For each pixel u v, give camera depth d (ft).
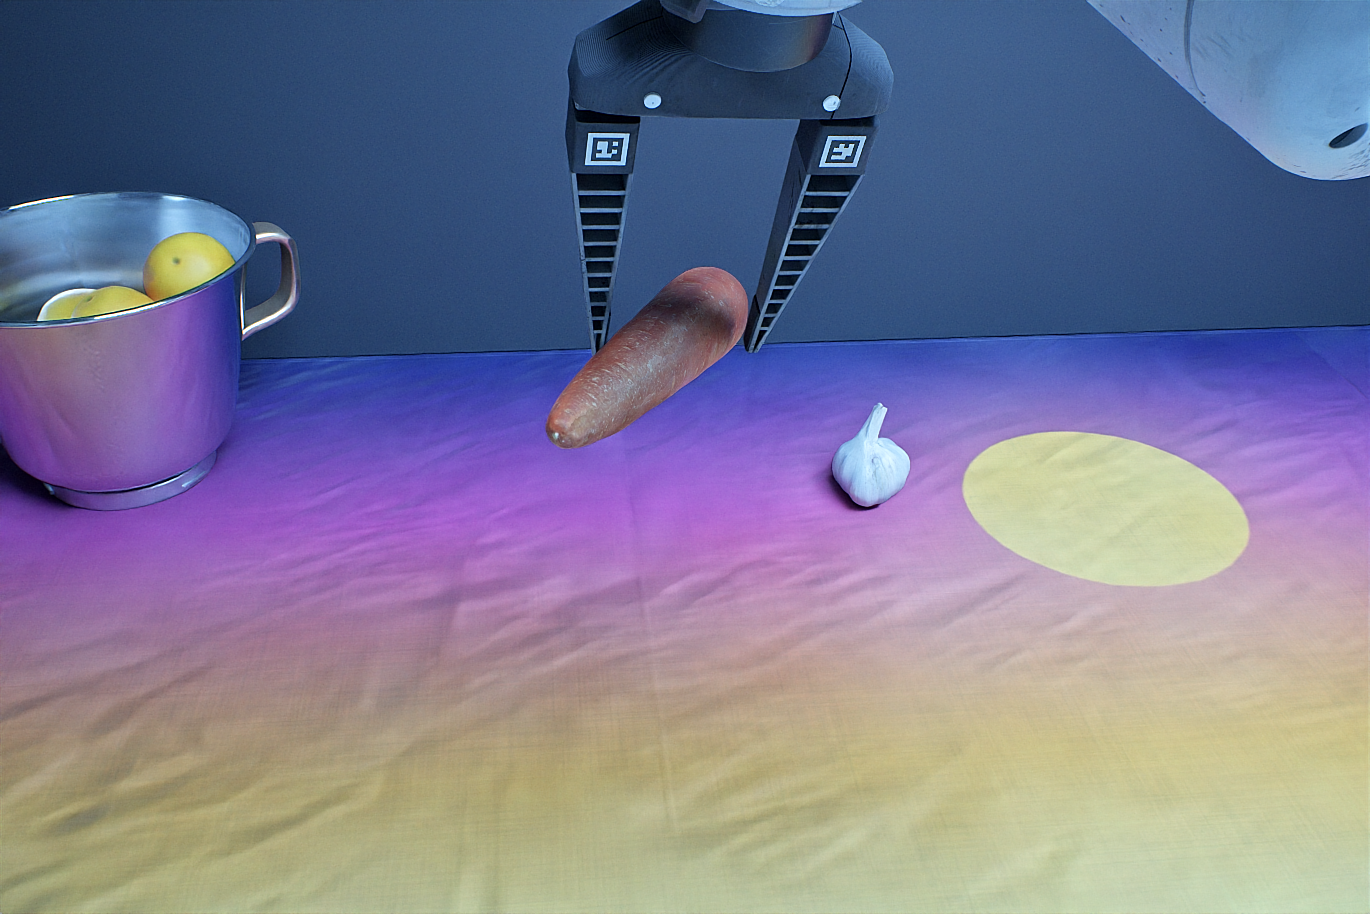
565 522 3.071
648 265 3.700
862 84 1.420
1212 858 2.251
